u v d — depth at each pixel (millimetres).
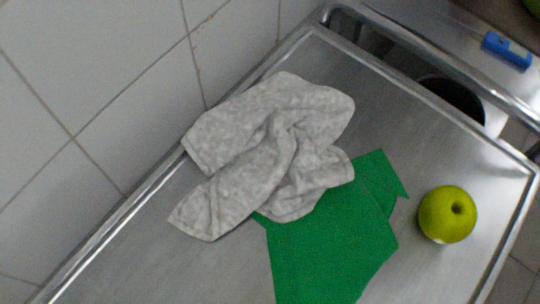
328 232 524
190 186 570
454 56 565
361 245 508
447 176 578
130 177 620
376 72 662
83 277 508
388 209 541
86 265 515
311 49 682
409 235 539
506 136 1625
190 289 505
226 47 629
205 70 619
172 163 574
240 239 536
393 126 616
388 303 497
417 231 541
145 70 498
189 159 588
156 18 456
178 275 513
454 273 513
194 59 576
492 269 503
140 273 513
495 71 683
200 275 514
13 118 361
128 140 558
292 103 579
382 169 580
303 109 558
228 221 533
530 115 525
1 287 482
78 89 418
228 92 730
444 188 503
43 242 516
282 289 502
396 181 571
